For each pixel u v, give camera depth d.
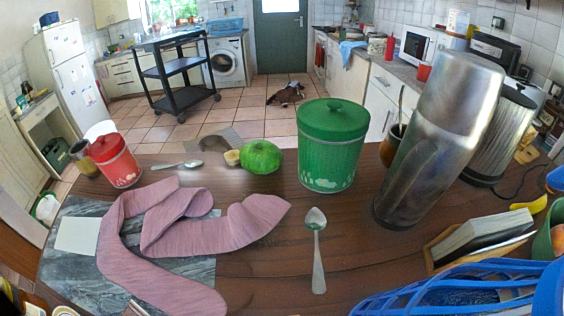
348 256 0.265
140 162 0.421
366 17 2.486
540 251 0.143
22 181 0.695
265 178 0.404
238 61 2.754
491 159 0.317
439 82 0.167
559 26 0.359
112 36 2.494
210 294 0.194
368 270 0.242
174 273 0.217
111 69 2.409
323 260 0.261
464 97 0.150
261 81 3.215
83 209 0.272
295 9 2.855
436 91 0.172
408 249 0.265
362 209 0.341
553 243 0.126
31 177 0.838
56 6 1.034
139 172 0.382
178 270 0.223
